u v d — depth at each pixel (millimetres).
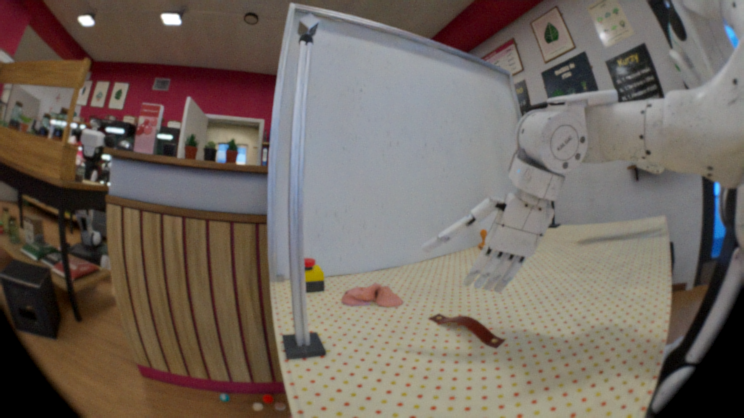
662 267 163
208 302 621
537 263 503
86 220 1030
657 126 123
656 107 127
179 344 495
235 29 2497
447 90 985
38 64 500
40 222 501
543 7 1724
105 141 1399
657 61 766
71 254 733
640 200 855
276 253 566
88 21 1405
